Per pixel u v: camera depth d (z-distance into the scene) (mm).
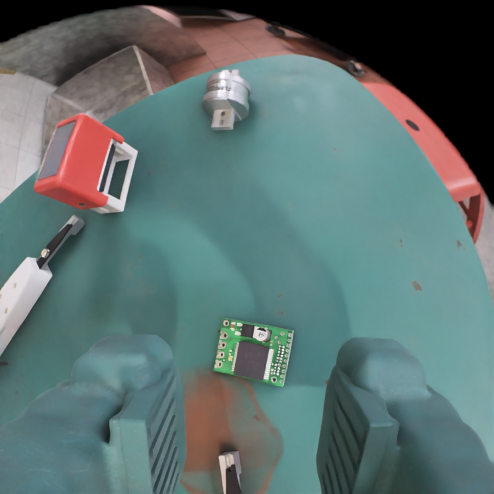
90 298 230
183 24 922
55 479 55
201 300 187
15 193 288
